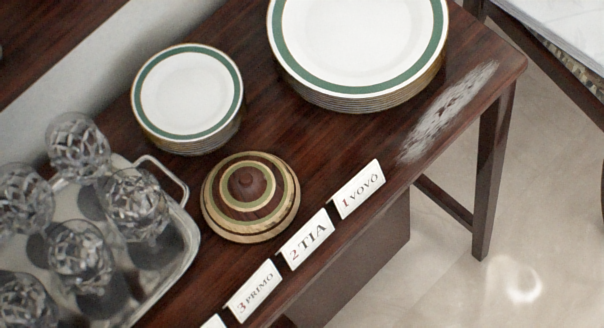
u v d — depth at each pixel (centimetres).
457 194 284.2
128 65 204.7
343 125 201.3
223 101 196.8
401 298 274.3
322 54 200.7
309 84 196.4
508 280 275.9
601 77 243.5
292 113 202.2
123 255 192.0
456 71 205.3
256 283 186.9
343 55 200.6
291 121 201.6
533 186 285.0
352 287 265.2
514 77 205.4
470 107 202.7
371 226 249.6
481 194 248.7
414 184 273.2
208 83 198.6
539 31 244.5
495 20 257.4
